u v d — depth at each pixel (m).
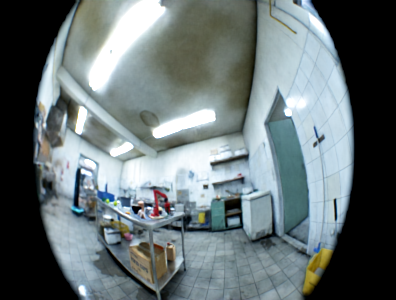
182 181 3.993
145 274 0.543
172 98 2.321
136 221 0.685
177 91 2.163
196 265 1.115
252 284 0.451
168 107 2.558
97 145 3.651
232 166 3.494
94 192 1.794
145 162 5.025
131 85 1.765
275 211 1.315
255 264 0.741
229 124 3.360
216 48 1.365
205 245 1.802
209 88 2.142
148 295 0.424
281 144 1.473
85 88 1.166
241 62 1.528
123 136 2.898
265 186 1.899
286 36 0.380
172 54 1.432
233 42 1.222
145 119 2.822
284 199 1.159
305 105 0.475
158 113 2.697
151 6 0.637
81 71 0.770
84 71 0.838
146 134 3.513
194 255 1.427
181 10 0.813
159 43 1.214
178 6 0.752
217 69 1.731
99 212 1.797
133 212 0.973
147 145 4.219
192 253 1.505
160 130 3.383
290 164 1.281
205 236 2.332
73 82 0.718
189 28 1.073
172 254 1.019
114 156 5.085
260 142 2.080
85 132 2.509
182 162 4.253
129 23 0.725
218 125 3.396
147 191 4.433
